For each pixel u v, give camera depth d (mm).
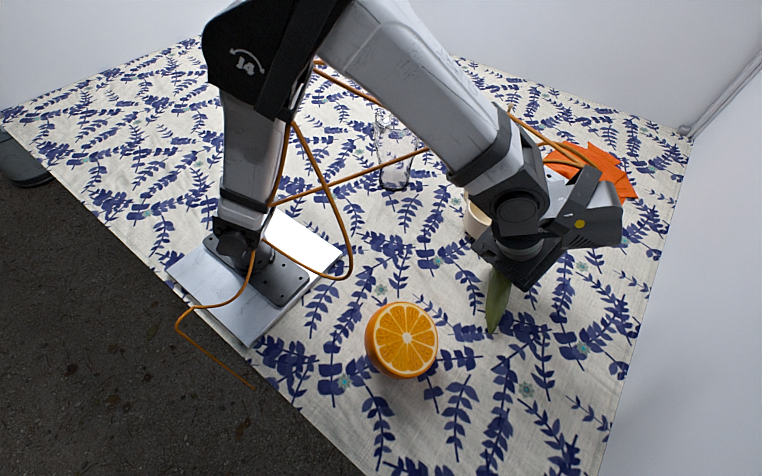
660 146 771
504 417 429
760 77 630
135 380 1300
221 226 424
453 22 972
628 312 519
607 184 322
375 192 670
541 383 454
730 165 535
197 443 1176
